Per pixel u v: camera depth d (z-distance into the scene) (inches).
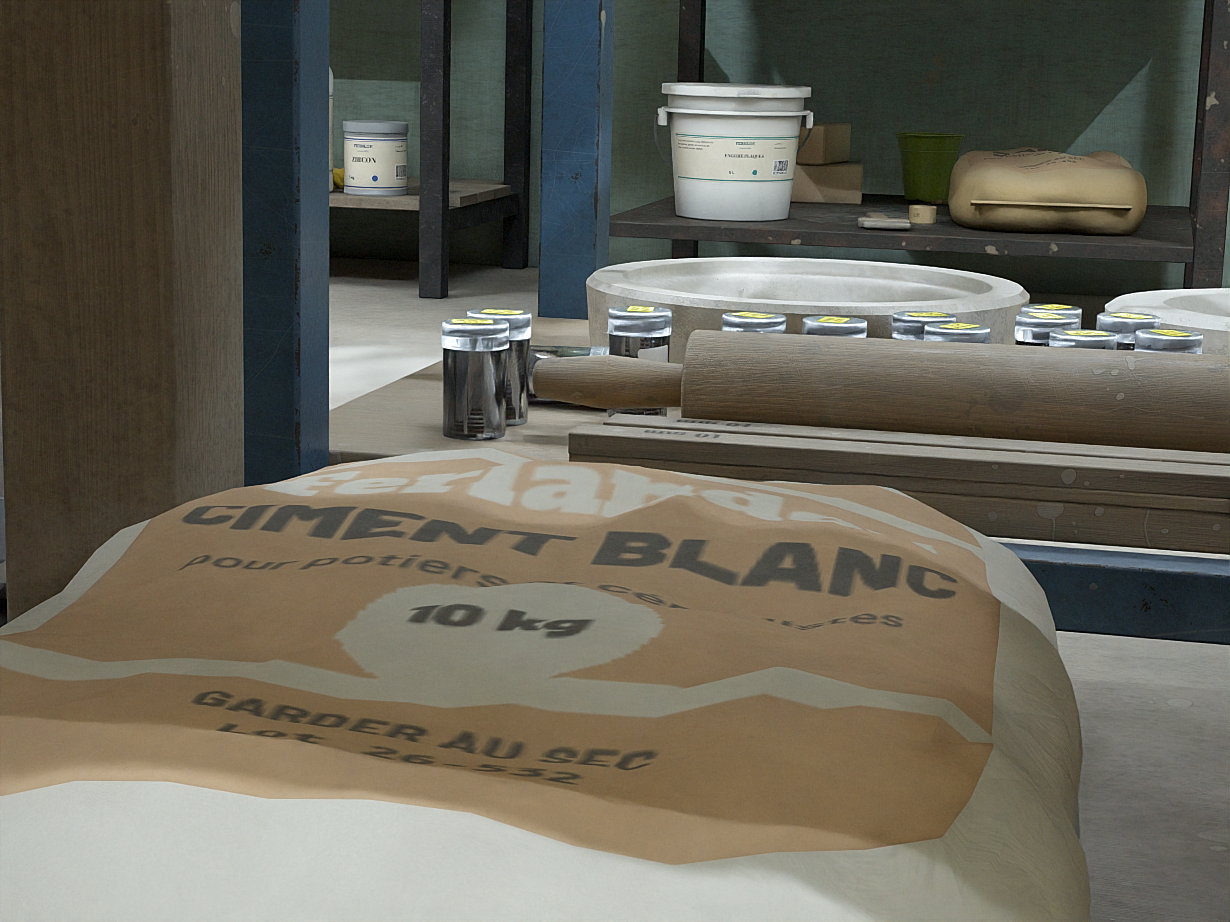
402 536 23.61
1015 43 156.25
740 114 128.25
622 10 162.16
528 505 25.74
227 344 34.43
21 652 19.94
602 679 18.97
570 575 22.90
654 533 24.19
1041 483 38.01
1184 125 154.64
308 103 38.64
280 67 38.14
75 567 33.47
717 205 130.34
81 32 31.91
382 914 15.33
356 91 167.87
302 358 39.18
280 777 16.66
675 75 162.12
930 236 124.64
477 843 15.83
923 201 149.40
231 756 16.85
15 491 33.47
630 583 22.65
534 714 18.35
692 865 16.13
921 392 40.57
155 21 31.63
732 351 41.38
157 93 31.82
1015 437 40.48
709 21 160.86
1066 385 40.18
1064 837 17.75
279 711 17.99
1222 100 119.71
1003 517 38.26
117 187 32.21
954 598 22.76
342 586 21.56
